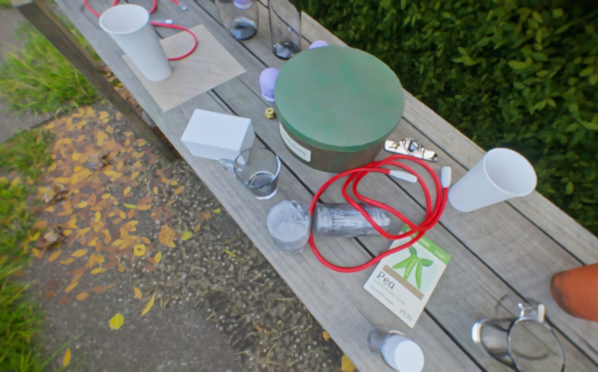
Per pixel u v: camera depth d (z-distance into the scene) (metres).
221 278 1.077
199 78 0.461
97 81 0.795
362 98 0.359
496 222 0.389
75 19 0.501
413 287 0.330
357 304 0.326
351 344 0.307
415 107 0.473
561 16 0.520
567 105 0.571
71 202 1.161
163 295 1.034
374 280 0.333
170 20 0.509
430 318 0.326
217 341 0.983
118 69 0.456
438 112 0.912
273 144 0.416
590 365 0.317
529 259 0.368
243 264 1.107
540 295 0.348
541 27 0.524
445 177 0.400
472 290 0.344
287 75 0.366
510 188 0.341
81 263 1.060
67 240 1.093
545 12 0.503
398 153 0.425
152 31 0.389
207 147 0.363
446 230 0.380
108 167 1.243
